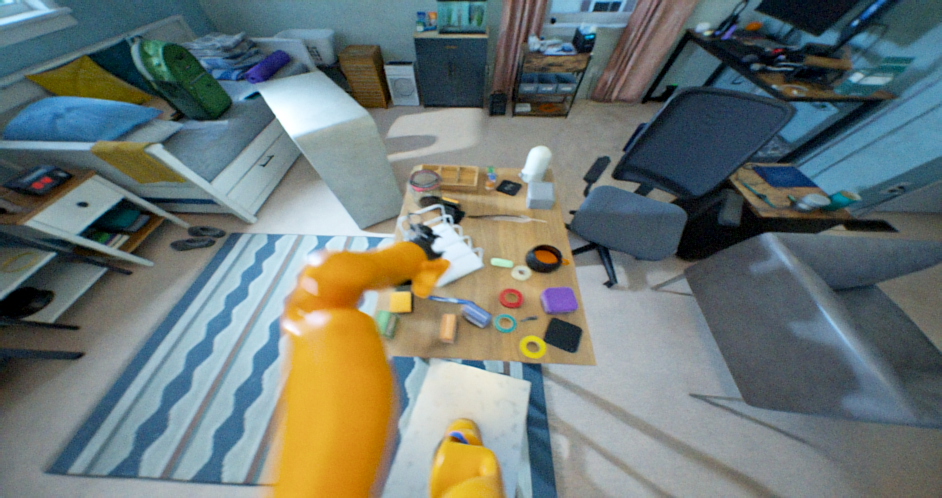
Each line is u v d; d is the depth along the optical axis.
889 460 1.077
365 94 2.819
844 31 1.570
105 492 1.045
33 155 1.377
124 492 1.044
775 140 2.077
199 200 1.817
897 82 1.559
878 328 0.939
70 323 1.473
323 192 2.118
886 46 1.609
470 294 0.785
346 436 0.133
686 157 1.173
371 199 1.634
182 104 1.643
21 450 1.129
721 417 1.172
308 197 2.084
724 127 1.040
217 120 1.786
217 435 1.149
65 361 1.349
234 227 1.899
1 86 1.399
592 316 1.463
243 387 1.263
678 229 1.254
